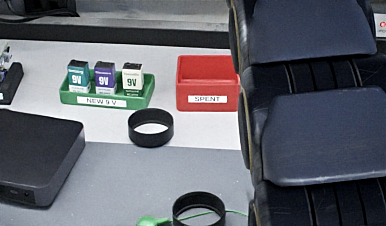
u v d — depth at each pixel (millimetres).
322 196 285
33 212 947
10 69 1159
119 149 1042
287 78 318
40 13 1180
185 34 1230
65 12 1237
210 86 1083
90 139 1063
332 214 279
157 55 1228
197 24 1238
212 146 1048
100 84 1128
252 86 317
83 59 1222
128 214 944
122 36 1245
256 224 291
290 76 323
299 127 301
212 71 1155
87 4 1410
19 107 1124
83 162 1022
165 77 1179
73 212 947
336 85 315
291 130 301
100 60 1219
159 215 942
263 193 290
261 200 288
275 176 293
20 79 1173
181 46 1244
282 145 297
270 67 326
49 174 950
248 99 316
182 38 1235
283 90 314
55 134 1012
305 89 314
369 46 328
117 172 1006
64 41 1263
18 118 1041
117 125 1087
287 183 289
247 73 325
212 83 1158
